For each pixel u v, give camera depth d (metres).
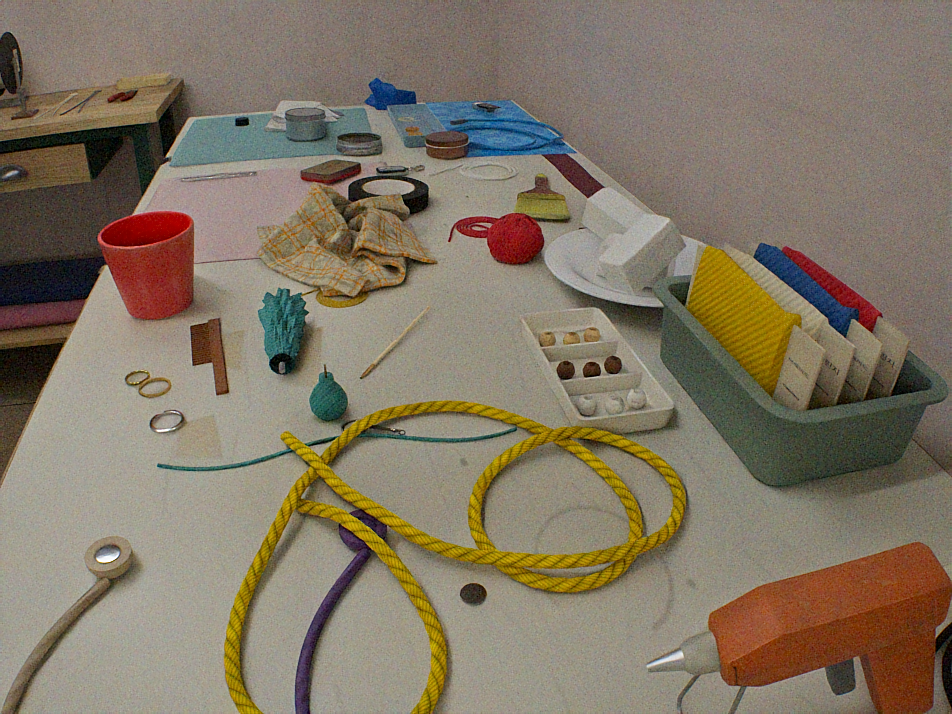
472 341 0.758
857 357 0.548
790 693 0.401
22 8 1.920
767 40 0.953
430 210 1.092
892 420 0.551
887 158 0.763
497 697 0.405
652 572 0.490
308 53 2.216
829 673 0.347
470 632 0.446
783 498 0.554
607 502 0.552
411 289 0.860
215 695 0.397
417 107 1.633
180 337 0.754
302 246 0.923
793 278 0.618
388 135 1.477
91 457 0.579
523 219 0.913
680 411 0.656
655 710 0.396
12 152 1.724
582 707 0.399
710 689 0.407
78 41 2.019
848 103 0.813
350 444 0.607
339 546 0.507
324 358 0.723
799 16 0.874
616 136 1.511
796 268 0.618
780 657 0.314
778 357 0.555
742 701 0.399
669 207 1.316
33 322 2.036
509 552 0.480
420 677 0.416
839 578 0.322
